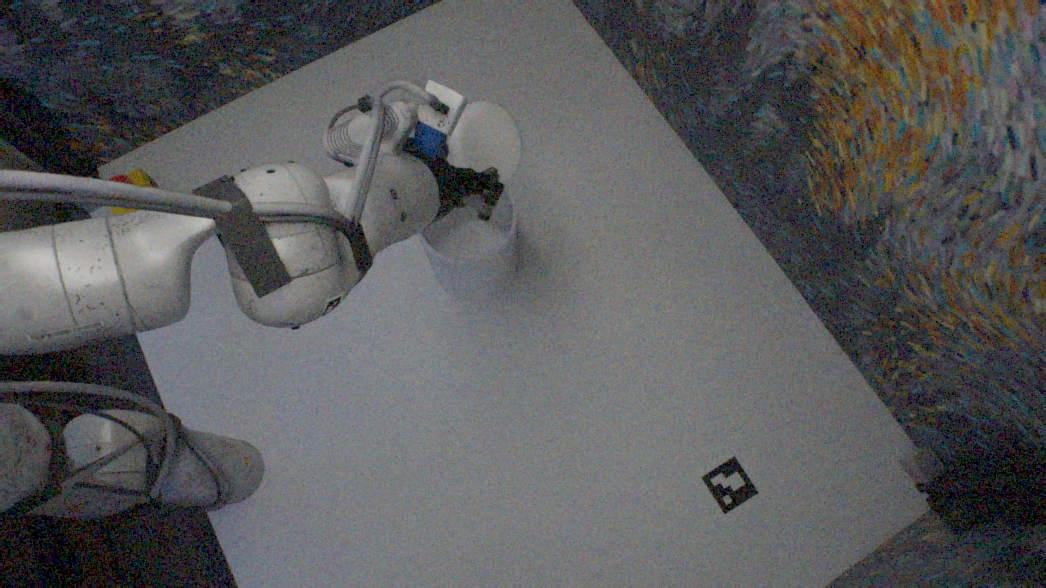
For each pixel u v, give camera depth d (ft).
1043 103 1.658
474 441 3.046
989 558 2.155
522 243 3.374
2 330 1.025
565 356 3.173
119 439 2.037
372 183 1.537
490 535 2.908
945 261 2.259
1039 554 1.980
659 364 3.152
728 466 2.987
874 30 2.033
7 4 2.577
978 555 2.223
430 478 2.994
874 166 2.342
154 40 3.097
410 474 3.001
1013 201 1.889
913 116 2.068
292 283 1.263
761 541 2.878
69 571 4.567
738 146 3.086
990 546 2.230
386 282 3.316
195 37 3.209
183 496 2.410
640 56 3.492
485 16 3.864
